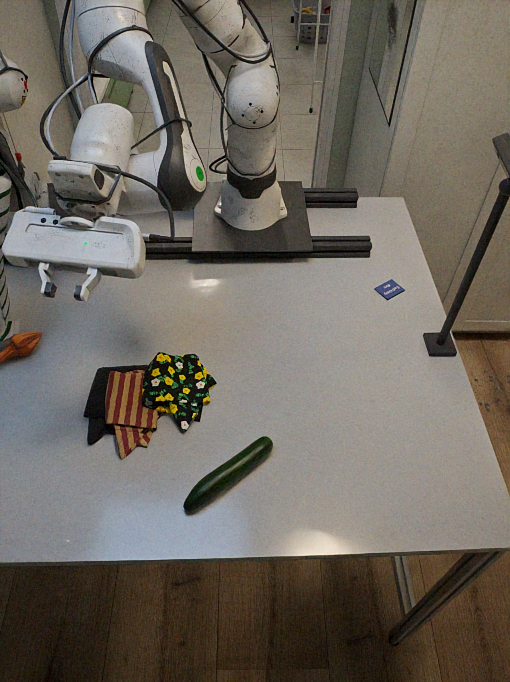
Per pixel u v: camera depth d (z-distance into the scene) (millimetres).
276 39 4407
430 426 1048
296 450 1009
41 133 821
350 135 2222
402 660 1542
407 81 1460
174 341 1174
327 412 1065
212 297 1262
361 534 909
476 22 1346
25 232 768
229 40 1026
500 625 1604
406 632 1430
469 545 899
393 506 942
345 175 2351
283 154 3264
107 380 1078
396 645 1565
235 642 1566
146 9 4498
